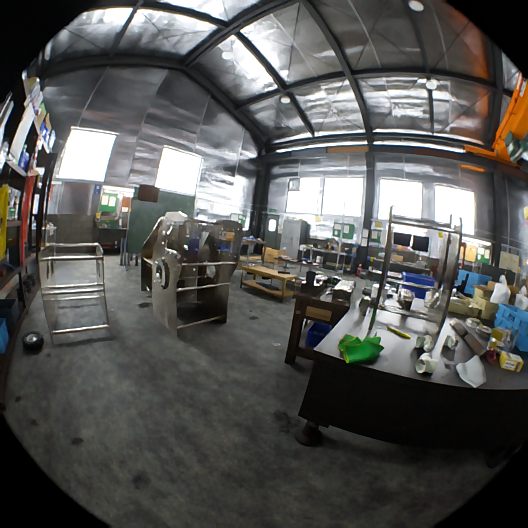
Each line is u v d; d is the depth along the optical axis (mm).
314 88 5639
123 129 4380
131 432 542
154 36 2498
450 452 356
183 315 2132
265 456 629
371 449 621
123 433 509
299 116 7212
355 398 605
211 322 2104
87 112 3009
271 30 3271
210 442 665
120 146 4534
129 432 535
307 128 7826
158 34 2480
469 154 3822
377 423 537
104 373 860
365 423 567
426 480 260
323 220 8423
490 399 251
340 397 640
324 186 8408
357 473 477
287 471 538
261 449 673
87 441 321
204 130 6976
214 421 820
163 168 6182
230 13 2402
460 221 599
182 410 839
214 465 525
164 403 845
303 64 4599
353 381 616
